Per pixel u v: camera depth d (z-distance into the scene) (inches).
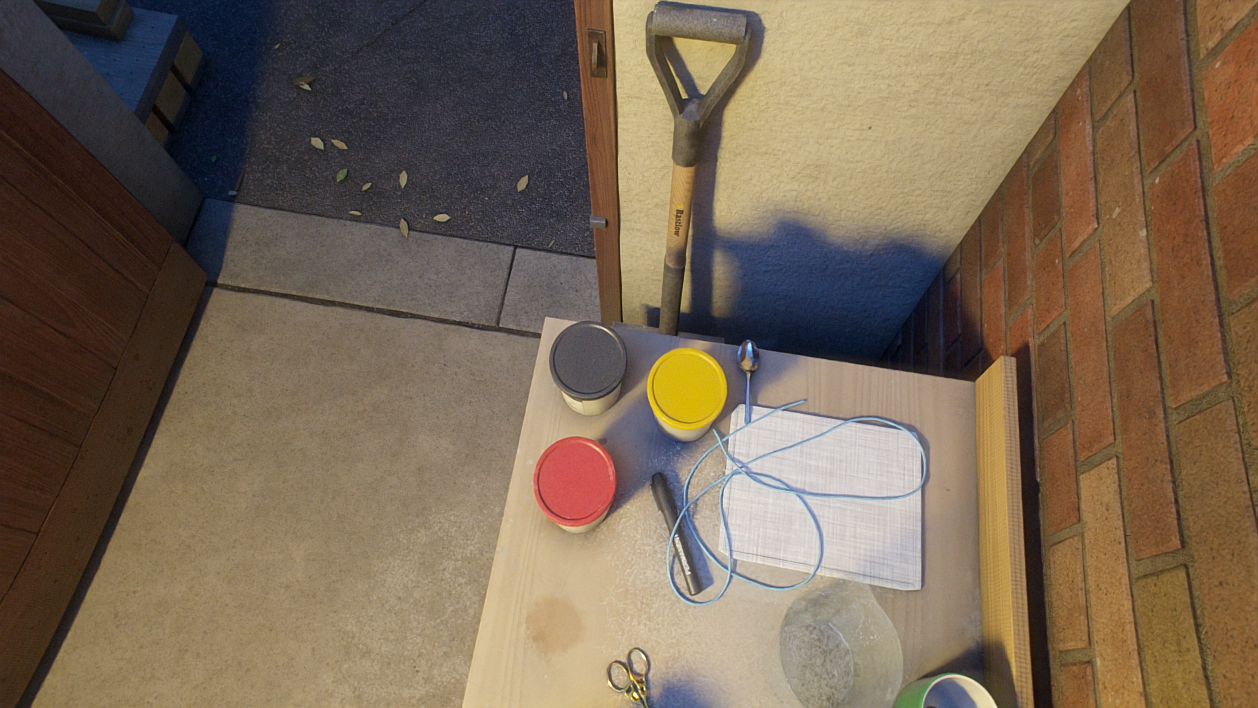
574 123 83.76
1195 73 29.48
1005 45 37.78
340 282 76.61
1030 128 42.07
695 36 38.22
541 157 82.16
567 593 36.96
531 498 38.63
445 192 80.58
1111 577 29.61
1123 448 29.85
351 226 78.94
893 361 62.54
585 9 39.44
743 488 38.62
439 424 71.23
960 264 50.42
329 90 85.35
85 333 61.25
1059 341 35.88
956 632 36.34
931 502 38.53
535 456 39.42
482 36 88.19
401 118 84.05
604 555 37.60
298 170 81.54
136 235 64.96
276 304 75.79
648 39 38.87
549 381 40.93
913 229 51.12
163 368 70.34
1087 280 34.27
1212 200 27.35
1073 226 35.99
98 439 64.07
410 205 80.01
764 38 39.40
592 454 36.03
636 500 38.57
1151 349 29.01
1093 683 30.31
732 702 35.22
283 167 81.68
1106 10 35.41
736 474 38.76
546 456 35.96
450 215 79.54
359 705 62.71
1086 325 33.80
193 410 71.88
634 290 64.20
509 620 36.54
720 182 49.94
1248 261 25.12
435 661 63.84
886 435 39.62
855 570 37.18
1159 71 31.29
